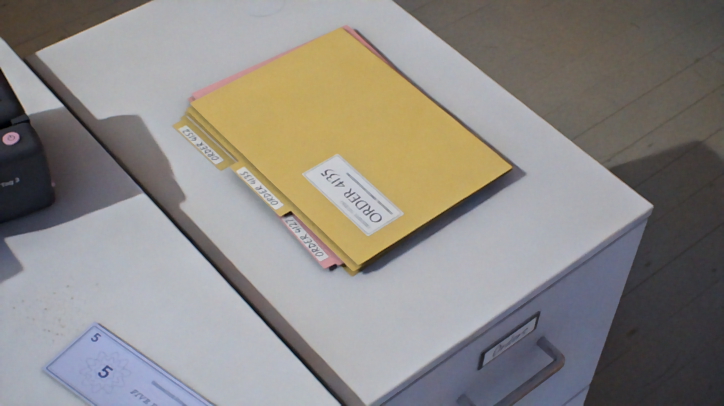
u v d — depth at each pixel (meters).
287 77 1.337
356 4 1.457
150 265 1.129
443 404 1.199
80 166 1.211
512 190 1.260
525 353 1.271
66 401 1.024
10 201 1.128
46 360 1.051
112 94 1.327
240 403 1.032
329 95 1.320
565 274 1.203
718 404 1.943
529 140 1.312
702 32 2.589
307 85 1.330
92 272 1.120
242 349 1.070
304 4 1.452
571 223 1.233
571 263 1.198
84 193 1.186
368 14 1.445
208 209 1.220
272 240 1.197
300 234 1.195
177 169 1.255
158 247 1.144
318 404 1.035
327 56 1.364
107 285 1.111
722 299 2.091
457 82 1.370
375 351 1.112
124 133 1.287
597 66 2.495
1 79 1.152
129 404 1.024
